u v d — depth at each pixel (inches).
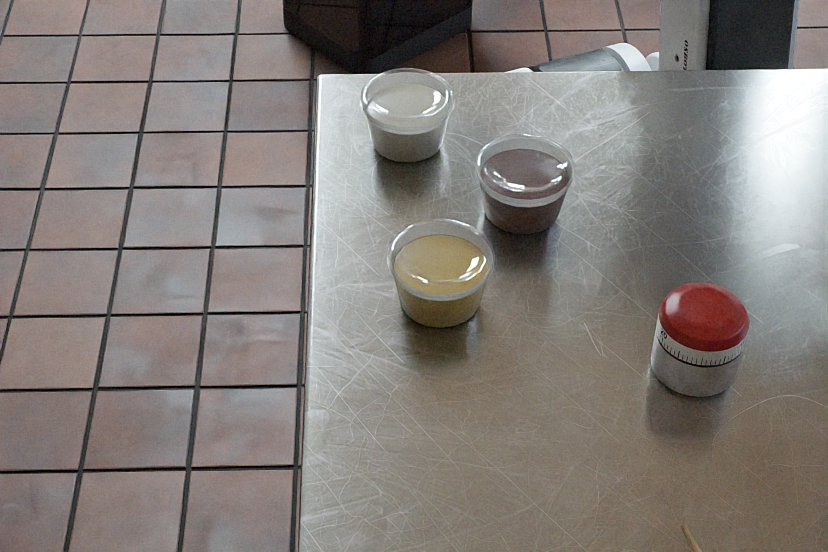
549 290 41.79
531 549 35.21
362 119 47.62
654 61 79.42
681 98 48.53
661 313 38.16
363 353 39.93
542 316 41.01
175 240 95.01
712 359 37.60
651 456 37.34
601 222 43.95
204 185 99.13
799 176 45.58
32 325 89.30
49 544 77.43
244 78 108.13
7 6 114.95
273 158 101.26
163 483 80.43
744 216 44.18
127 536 77.82
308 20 109.47
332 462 37.14
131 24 113.25
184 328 89.17
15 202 97.70
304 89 107.19
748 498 36.38
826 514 36.03
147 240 94.99
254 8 114.99
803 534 35.59
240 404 84.68
